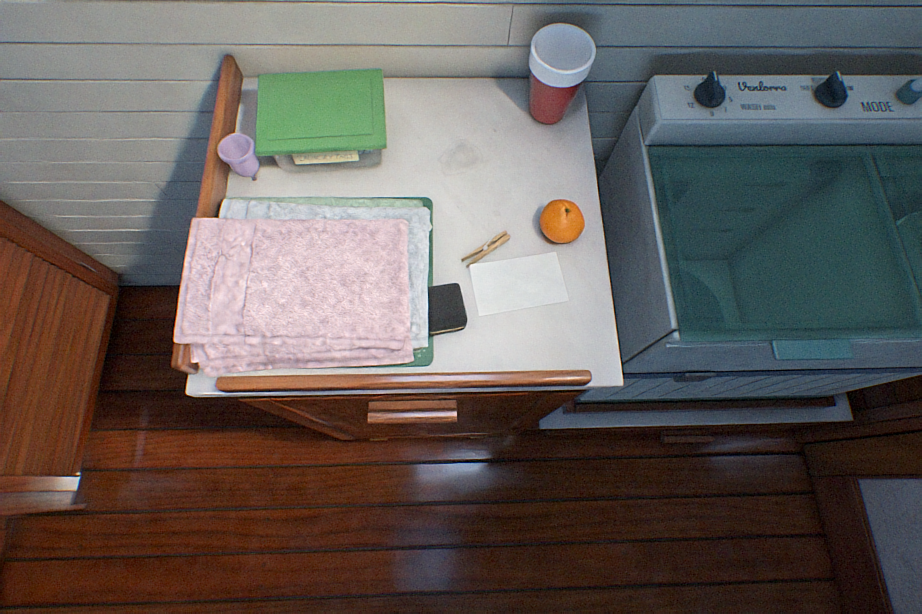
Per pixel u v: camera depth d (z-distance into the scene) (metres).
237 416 1.450
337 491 1.391
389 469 1.415
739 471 1.442
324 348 0.600
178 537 1.340
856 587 1.276
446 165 0.735
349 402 0.754
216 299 0.590
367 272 0.603
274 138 0.654
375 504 1.389
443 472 1.416
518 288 0.673
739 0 0.679
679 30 0.722
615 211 0.890
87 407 1.312
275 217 0.644
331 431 1.108
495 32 0.717
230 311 0.588
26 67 0.755
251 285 0.595
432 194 0.718
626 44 0.743
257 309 0.588
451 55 0.754
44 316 1.177
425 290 0.616
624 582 1.337
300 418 0.878
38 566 1.307
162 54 0.739
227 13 0.677
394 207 0.654
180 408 1.453
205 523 1.354
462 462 1.429
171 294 1.568
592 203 0.721
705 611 1.320
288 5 0.668
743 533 1.387
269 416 1.453
